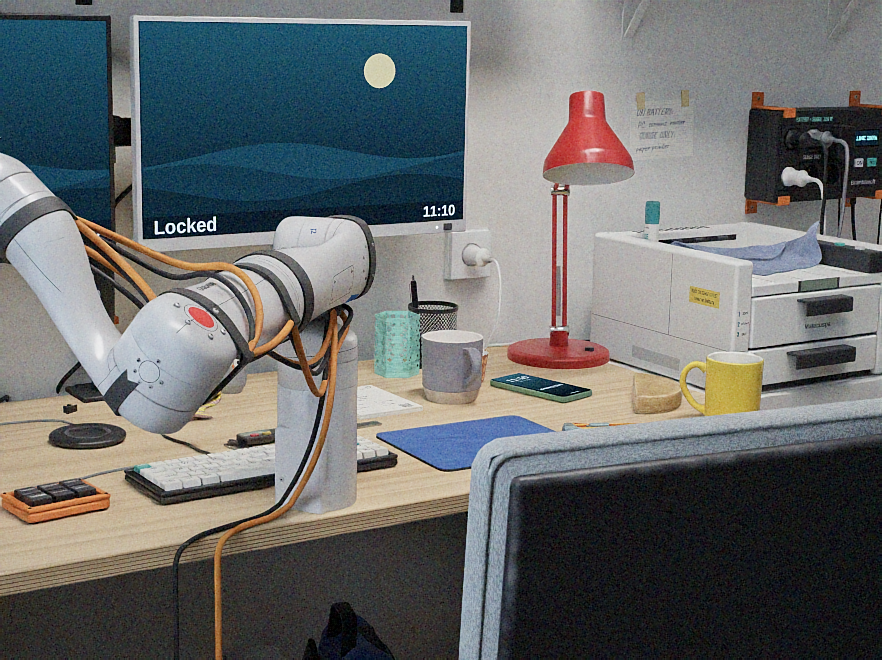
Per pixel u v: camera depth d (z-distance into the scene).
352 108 2.287
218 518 1.732
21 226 1.362
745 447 1.279
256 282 1.468
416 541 2.683
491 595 1.218
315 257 1.603
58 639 2.356
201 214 2.189
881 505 1.325
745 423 1.279
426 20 2.330
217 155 2.185
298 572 2.565
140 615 2.423
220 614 1.674
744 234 2.794
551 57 2.648
